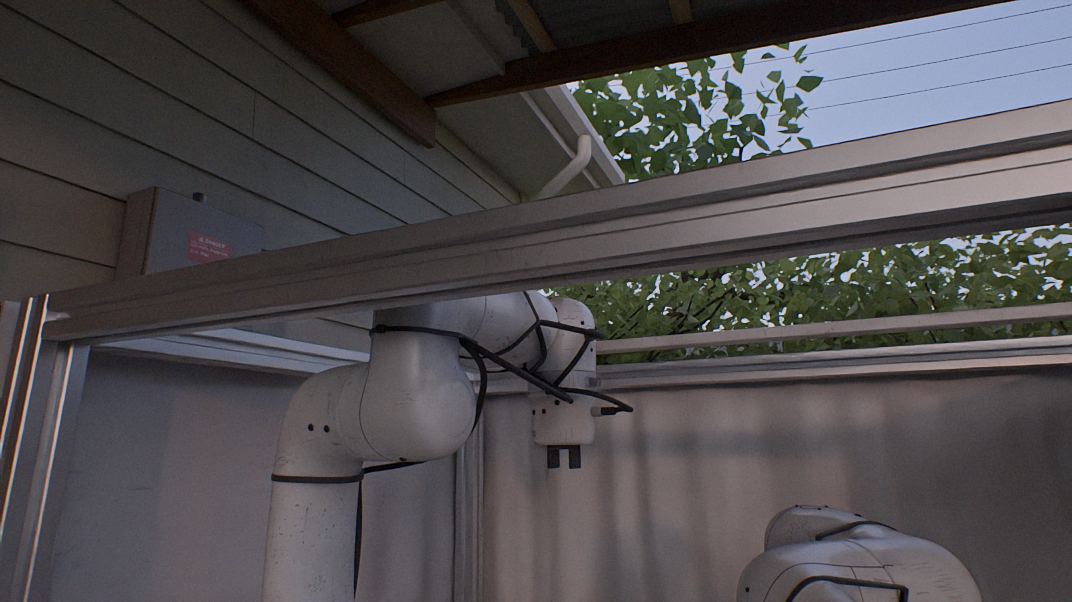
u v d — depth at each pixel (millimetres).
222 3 1671
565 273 303
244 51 1730
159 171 1442
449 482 1111
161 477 611
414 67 2365
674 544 974
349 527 478
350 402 420
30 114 1198
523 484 1120
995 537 813
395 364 405
